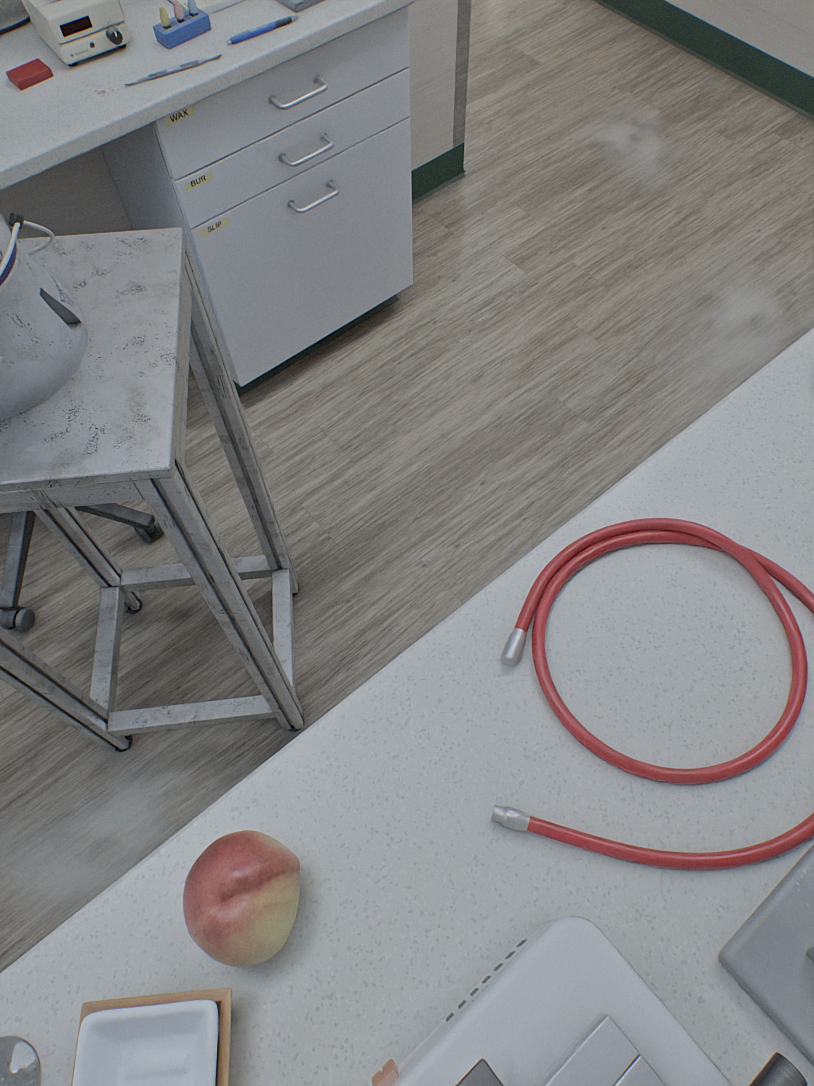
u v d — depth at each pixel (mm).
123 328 801
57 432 735
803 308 2087
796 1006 513
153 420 741
